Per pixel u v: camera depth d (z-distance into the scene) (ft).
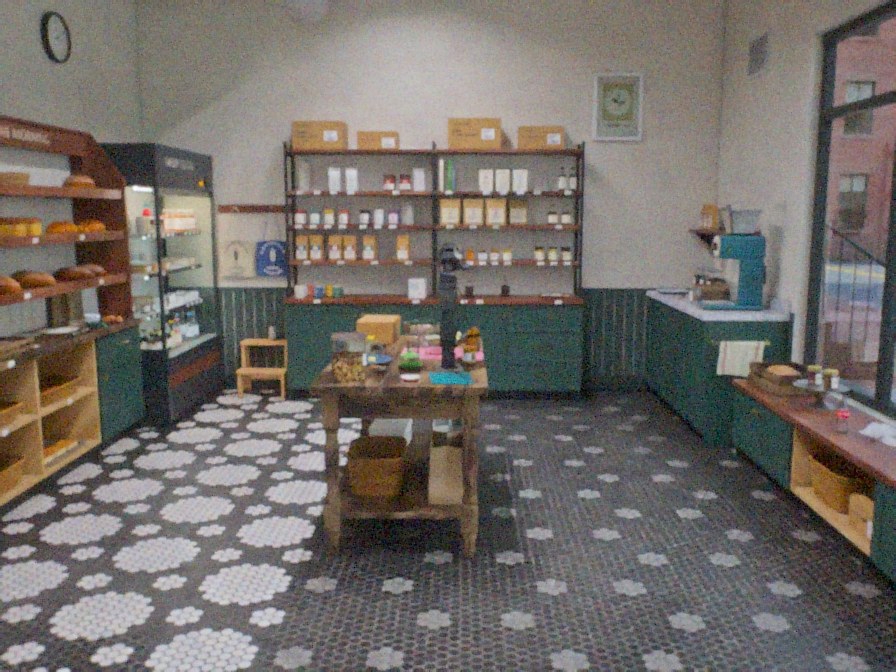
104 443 16.945
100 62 19.259
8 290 13.748
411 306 21.067
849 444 11.715
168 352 18.497
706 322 16.871
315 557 11.692
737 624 9.784
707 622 9.834
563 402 21.281
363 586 10.786
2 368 12.716
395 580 10.964
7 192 13.288
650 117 21.439
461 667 8.860
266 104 21.601
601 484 14.853
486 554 11.803
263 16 21.265
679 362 18.975
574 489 14.584
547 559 11.633
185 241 22.196
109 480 15.032
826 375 13.674
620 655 9.101
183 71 21.519
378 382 11.321
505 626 9.743
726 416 17.151
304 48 21.364
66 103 17.621
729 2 20.724
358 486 12.169
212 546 12.068
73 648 9.221
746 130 19.461
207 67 21.490
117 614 10.010
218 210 21.988
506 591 10.647
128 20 20.849
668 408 20.633
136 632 9.581
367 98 21.523
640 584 10.847
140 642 9.358
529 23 21.149
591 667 8.860
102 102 19.382
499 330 21.134
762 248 17.185
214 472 15.512
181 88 21.586
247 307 22.420
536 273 22.083
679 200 21.746
